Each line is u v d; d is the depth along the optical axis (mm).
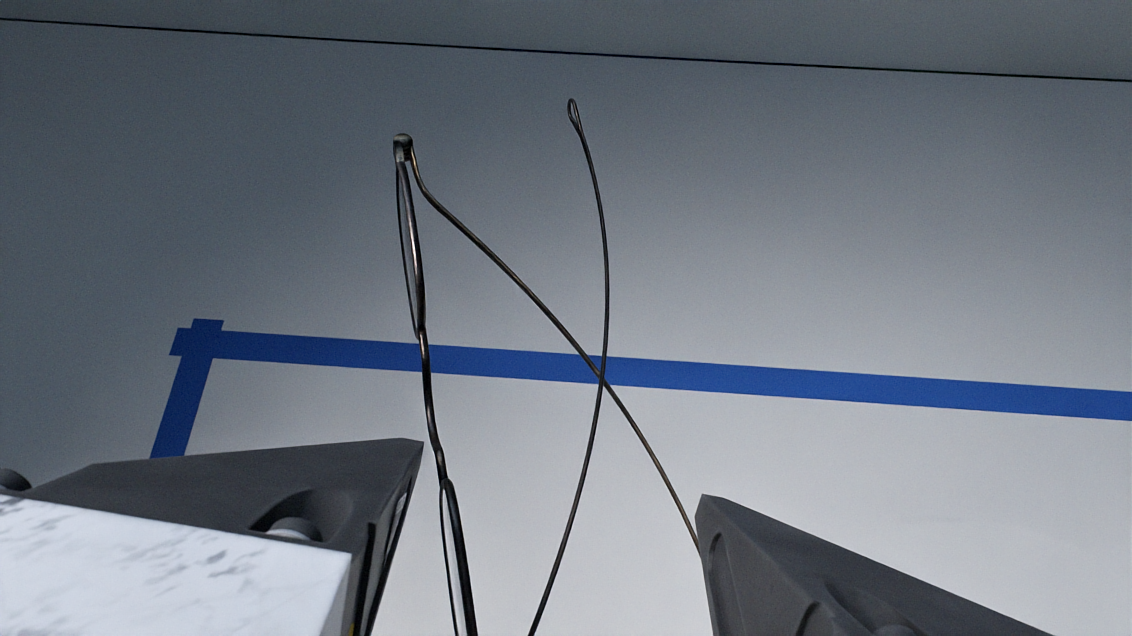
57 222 515
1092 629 407
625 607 410
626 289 496
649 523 429
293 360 472
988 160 546
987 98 571
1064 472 445
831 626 86
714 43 572
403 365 471
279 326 482
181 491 83
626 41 576
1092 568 421
